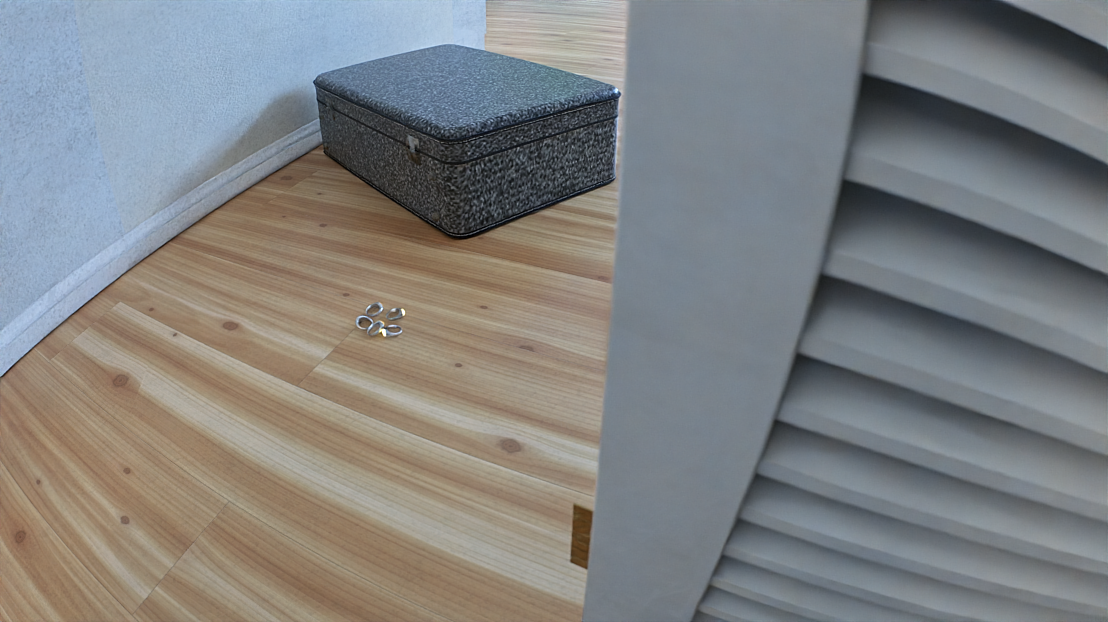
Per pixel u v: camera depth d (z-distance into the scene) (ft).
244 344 2.716
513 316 2.908
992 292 0.401
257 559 1.788
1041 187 0.348
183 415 2.312
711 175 0.470
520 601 1.734
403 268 3.245
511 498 2.066
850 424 0.530
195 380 2.496
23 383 2.373
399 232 3.562
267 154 4.247
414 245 3.438
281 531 1.894
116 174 3.021
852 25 0.351
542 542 1.918
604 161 3.954
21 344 2.519
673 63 0.435
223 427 2.275
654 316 0.571
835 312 0.505
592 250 3.389
